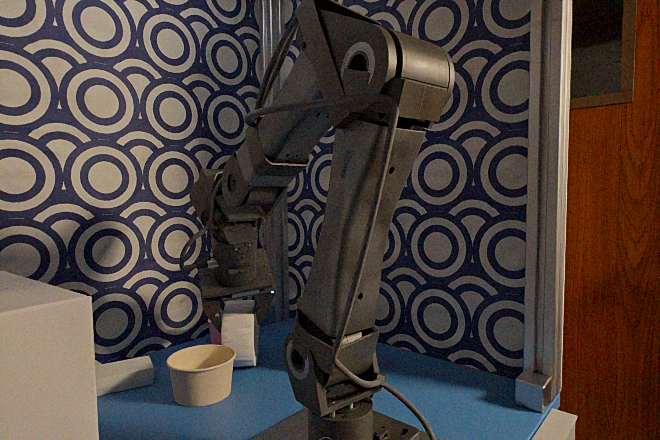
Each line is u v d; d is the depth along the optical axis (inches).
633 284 36.32
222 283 23.73
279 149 17.46
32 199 24.24
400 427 18.43
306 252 36.06
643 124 35.24
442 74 12.89
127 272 28.46
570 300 39.54
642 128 35.29
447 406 22.06
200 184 23.62
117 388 24.00
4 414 11.36
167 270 30.61
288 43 15.53
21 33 23.56
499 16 24.51
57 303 12.34
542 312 22.77
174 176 30.75
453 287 27.37
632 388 36.80
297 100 15.44
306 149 17.93
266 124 17.20
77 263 26.13
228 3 33.67
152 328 29.92
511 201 24.67
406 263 29.60
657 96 34.54
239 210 21.70
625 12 35.46
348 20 12.56
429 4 27.34
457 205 26.87
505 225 24.97
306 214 35.80
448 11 26.52
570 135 38.75
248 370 26.77
